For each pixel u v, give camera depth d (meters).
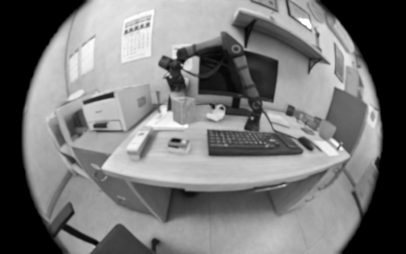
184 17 0.448
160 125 0.468
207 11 0.418
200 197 0.899
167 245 0.504
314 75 0.584
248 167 0.273
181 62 0.467
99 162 0.360
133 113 0.510
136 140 0.282
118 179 0.421
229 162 0.290
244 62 0.359
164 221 0.651
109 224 0.504
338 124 0.607
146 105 0.652
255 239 0.532
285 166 0.269
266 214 0.709
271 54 0.579
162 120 0.517
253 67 0.523
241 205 0.820
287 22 0.350
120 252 0.168
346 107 0.428
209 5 0.381
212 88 0.596
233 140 0.342
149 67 0.663
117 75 0.660
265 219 0.670
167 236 0.568
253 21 0.357
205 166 0.275
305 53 0.466
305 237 0.372
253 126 0.460
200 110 0.669
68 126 0.723
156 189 0.580
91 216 0.474
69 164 0.663
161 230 0.603
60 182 0.470
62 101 0.371
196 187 0.239
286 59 0.576
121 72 0.652
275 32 0.399
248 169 0.267
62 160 0.589
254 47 0.569
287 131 0.488
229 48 0.334
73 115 0.756
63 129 0.353
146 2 0.298
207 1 0.355
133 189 0.354
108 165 0.239
